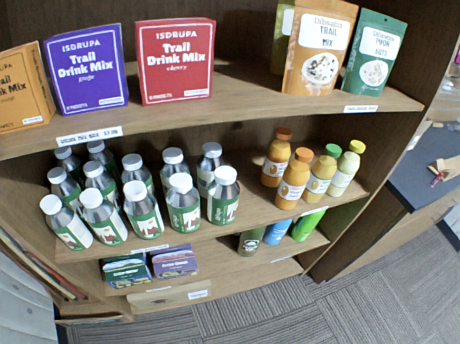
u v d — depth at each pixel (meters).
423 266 1.264
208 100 0.339
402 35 0.347
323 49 0.326
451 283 1.130
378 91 0.423
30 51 0.206
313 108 0.359
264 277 1.131
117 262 0.656
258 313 1.071
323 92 0.385
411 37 0.416
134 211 0.438
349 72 0.396
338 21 0.303
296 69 0.347
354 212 0.779
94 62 0.253
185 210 0.474
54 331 0.747
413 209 0.598
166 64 0.283
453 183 0.696
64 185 0.451
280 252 0.888
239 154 0.785
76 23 0.368
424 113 0.462
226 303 1.106
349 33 0.332
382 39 0.344
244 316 1.055
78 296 0.987
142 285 0.740
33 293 0.748
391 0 0.411
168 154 0.507
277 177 0.651
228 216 0.541
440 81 0.392
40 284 0.842
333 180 0.635
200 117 0.310
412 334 0.902
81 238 0.451
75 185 0.477
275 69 0.448
